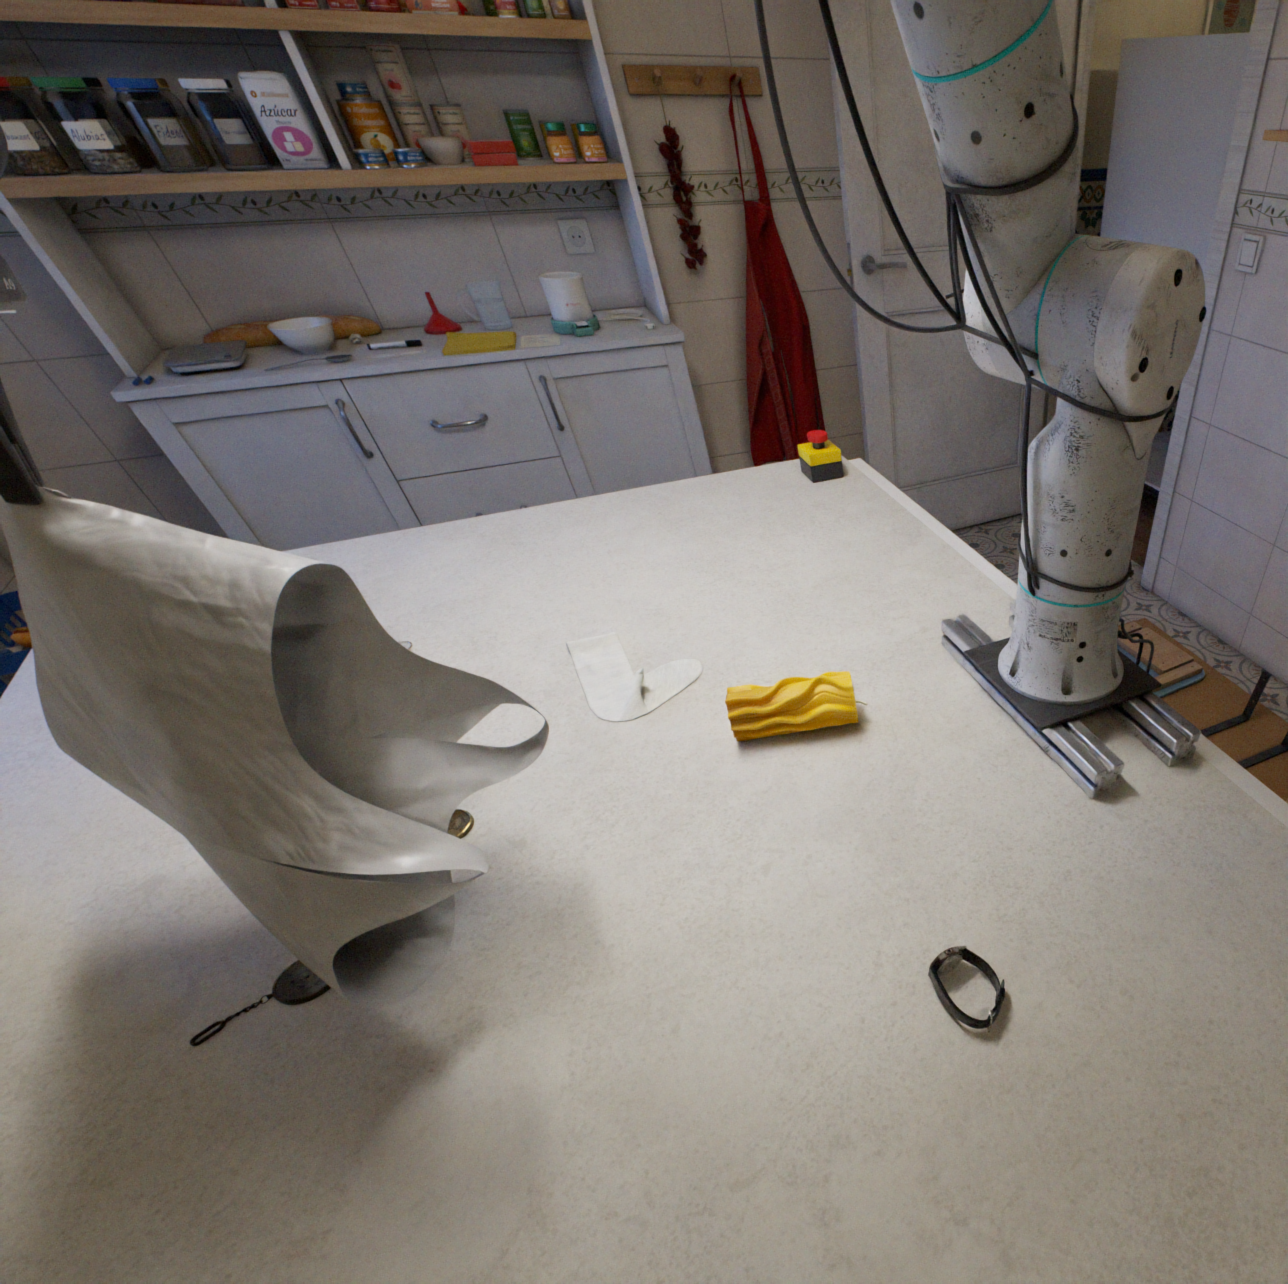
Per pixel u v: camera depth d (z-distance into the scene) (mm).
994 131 498
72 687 464
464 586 1126
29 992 623
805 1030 601
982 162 516
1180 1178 521
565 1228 496
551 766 832
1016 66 470
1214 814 783
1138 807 790
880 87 2143
